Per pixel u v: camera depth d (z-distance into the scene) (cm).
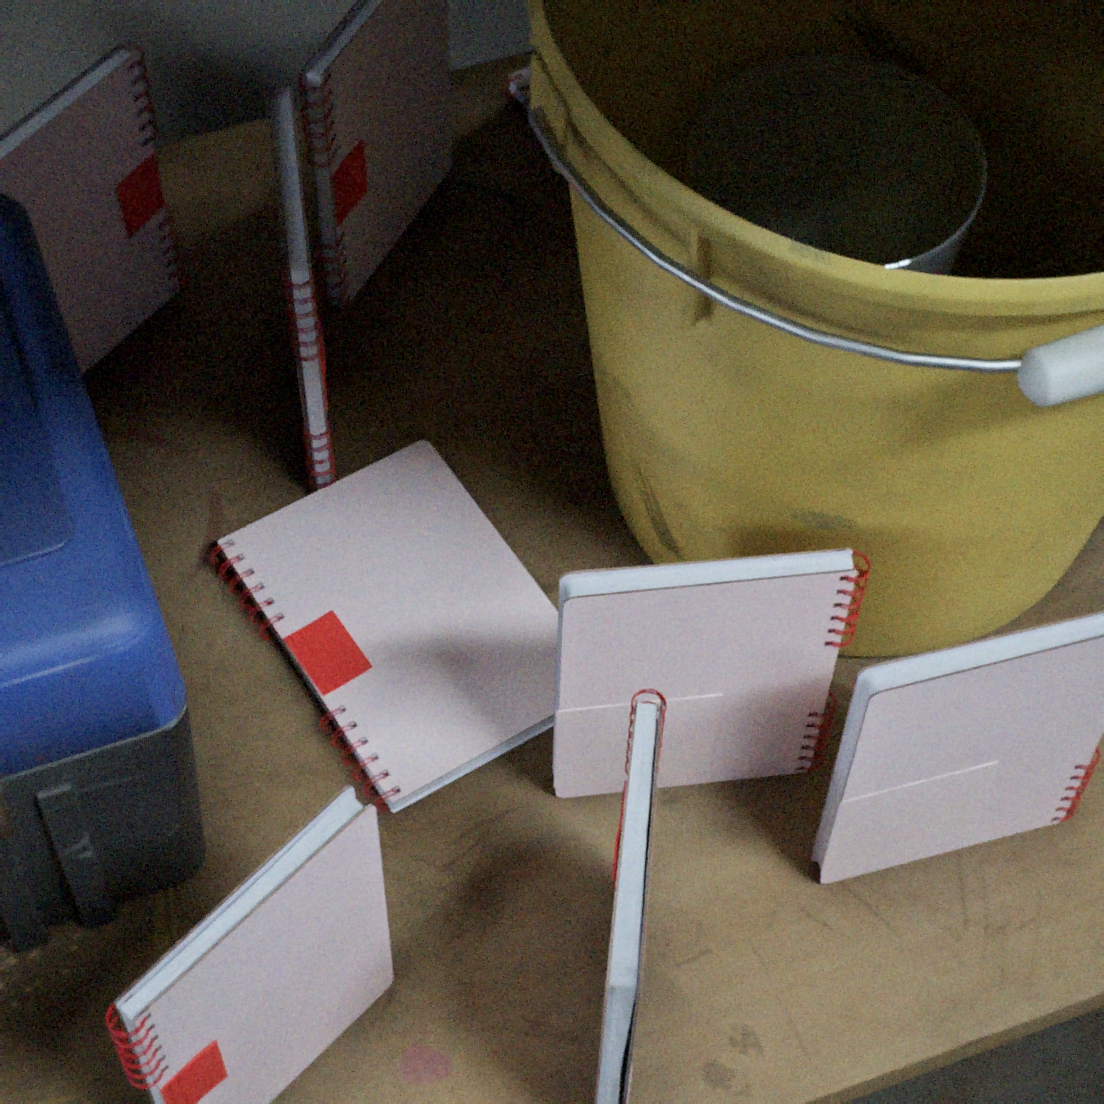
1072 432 73.5
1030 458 74.3
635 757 69.6
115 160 89.0
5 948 80.5
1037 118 89.9
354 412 94.3
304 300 81.0
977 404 70.4
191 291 98.0
